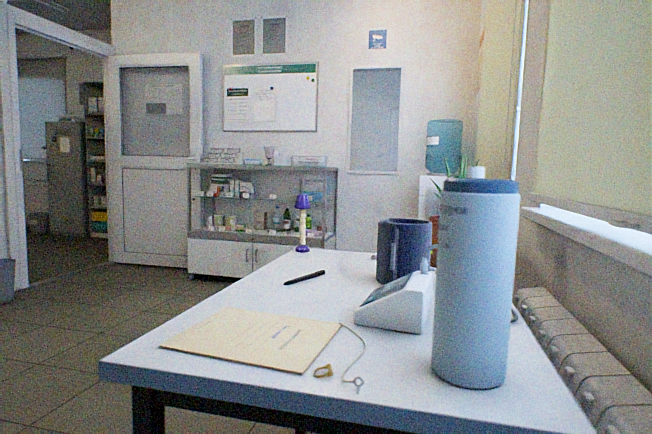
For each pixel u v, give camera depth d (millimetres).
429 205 3119
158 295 3165
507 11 1974
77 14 5054
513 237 459
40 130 5990
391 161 3545
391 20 3440
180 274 3790
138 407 539
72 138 5390
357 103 3564
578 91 947
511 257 461
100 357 2131
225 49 3805
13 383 1860
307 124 3683
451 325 473
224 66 3812
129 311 2806
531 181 1406
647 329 642
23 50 5942
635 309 681
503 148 1863
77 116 5483
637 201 656
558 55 1119
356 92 3556
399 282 701
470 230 452
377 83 3508
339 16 3535
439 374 491
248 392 470
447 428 420
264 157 3820
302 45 3634
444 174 3184
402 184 3551
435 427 423
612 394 563
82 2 4670
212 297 775
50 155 5498
